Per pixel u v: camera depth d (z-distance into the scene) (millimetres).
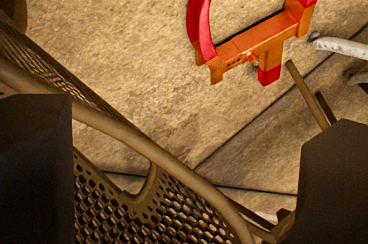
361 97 3148
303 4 1975
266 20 2035
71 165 153
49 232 128
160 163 594
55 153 127
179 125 2250
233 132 2562
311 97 2308
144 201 755
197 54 1961
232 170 2856
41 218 125
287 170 3304
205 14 1725
